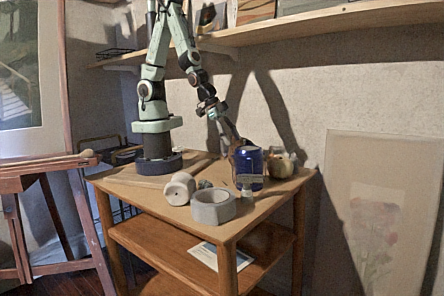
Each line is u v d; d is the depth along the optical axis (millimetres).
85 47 1517
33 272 884
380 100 771
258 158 720
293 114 969
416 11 529
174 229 953
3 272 848
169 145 917
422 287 774
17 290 1249
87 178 923
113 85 1688
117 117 1733
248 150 715
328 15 590
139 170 882
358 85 804
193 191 714
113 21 1634
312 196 984
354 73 804
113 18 1631
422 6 487
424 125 705
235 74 1104
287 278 1140
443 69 646
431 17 572
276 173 800
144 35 1461
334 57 834
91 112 1593
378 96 772
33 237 1373
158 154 889
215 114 720
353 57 796
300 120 955
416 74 693
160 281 1141
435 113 681
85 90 1549
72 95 1491
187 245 850
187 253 808
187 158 1129
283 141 1019
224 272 552
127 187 821
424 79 682
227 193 637
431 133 697
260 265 736
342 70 826
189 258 782
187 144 1402
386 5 508
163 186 786
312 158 954
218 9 1074
